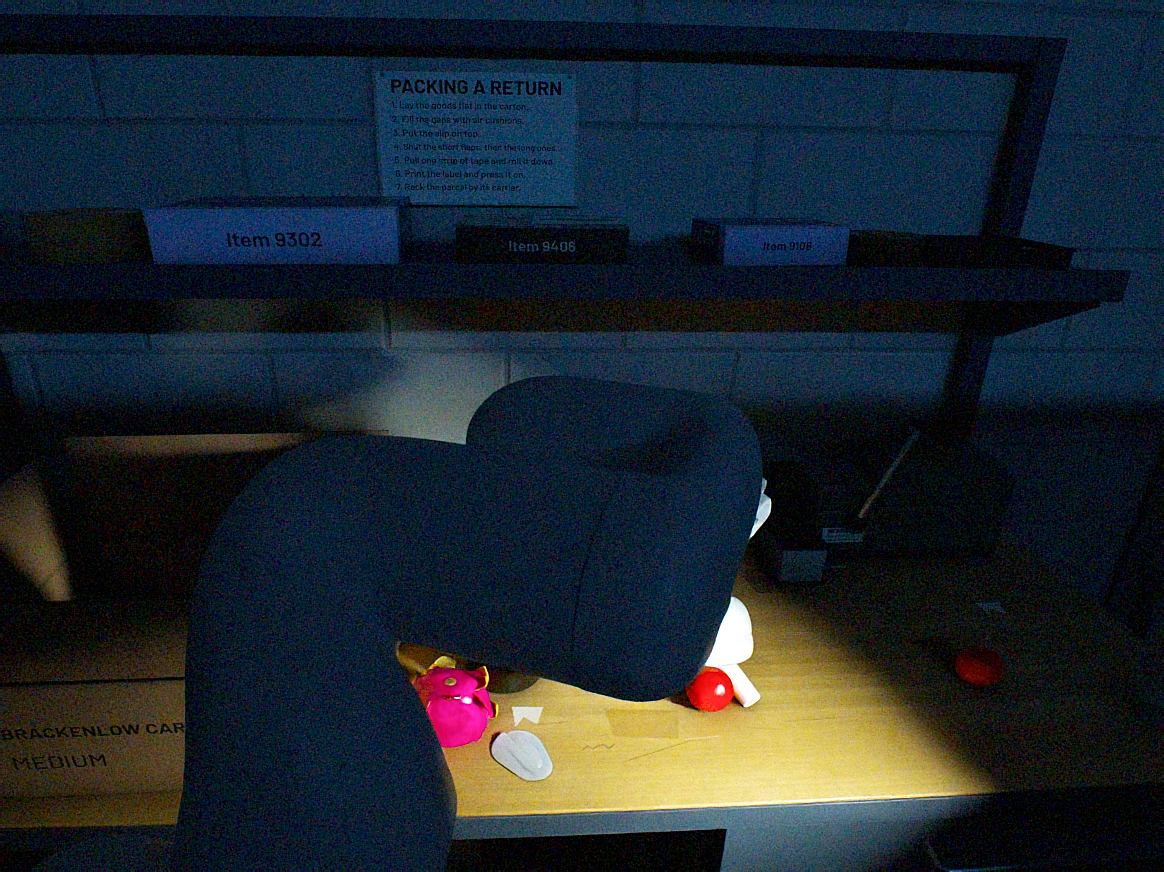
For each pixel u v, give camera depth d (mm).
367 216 985
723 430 318
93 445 959
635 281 1013
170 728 760
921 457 1196
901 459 1167
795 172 1257
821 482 1221
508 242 1037
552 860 1458
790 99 1210
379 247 1003
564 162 1218
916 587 1187
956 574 1224
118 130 1174
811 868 860
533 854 1471
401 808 219
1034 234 1321
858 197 1279
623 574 232
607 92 1192
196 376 1342
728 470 288
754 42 1133
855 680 979
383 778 219
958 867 821
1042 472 1519
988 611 1127
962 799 806
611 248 1040
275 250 992
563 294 1015
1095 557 1613
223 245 984
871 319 1368
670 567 232
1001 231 1265
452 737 858
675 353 1374
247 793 208
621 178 1246
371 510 262
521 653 249
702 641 242
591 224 1052
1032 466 1512
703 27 1122
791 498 1282
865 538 1247
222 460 980
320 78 1161
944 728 898
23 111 1155
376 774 218
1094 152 1269
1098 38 1196
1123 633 1076
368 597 261
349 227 989
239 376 1346
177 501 988
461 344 1345
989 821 846
